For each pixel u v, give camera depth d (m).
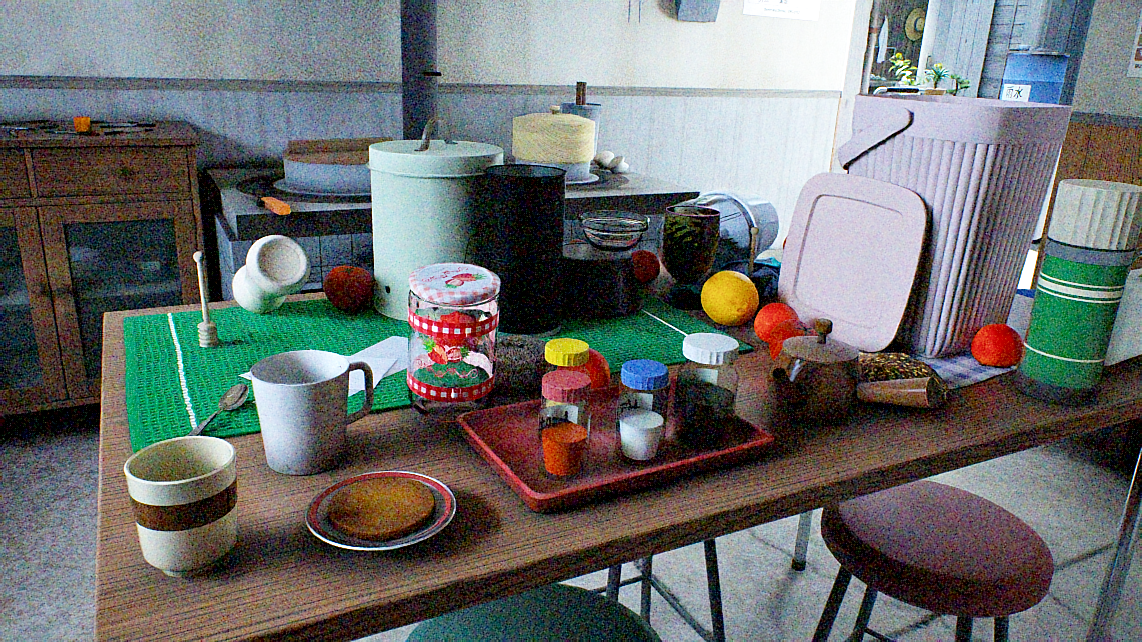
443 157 0.999
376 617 0.545
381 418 0.804
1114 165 2.544
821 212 1.092
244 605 0.534
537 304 1.009
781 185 3.487
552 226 0.990
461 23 2.663
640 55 2.995
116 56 2.257
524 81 2.821
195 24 2.320
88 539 1.784
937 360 1.022
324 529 0.594
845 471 0.740
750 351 1.028
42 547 1.750
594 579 1.723
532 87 2.838
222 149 2.450
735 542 1.874
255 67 2.424
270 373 0.718
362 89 2.581
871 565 1.073
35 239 1.936
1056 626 1.640
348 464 0.715
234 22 2.364
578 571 0.615
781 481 0.718
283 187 2.184
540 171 1.048
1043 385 0.907
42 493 1.951
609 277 1.113
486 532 0.625
